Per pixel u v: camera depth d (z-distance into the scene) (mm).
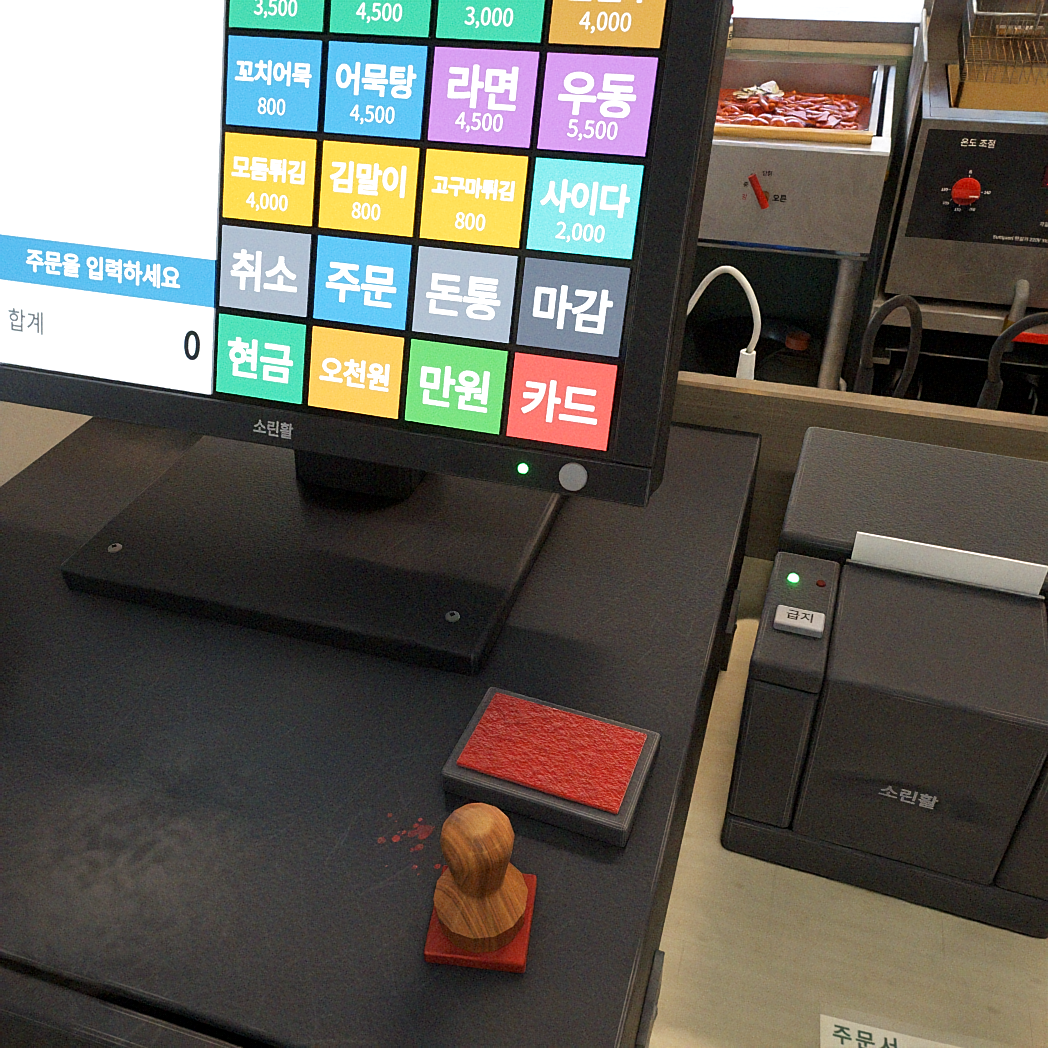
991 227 1604
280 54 415
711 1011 420
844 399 586
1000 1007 420
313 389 440
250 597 465
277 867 363
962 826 416
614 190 387
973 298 1674
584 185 390
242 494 535
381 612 455
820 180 1621
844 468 509
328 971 331
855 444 528
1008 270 1633
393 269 419
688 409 616
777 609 423
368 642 449
